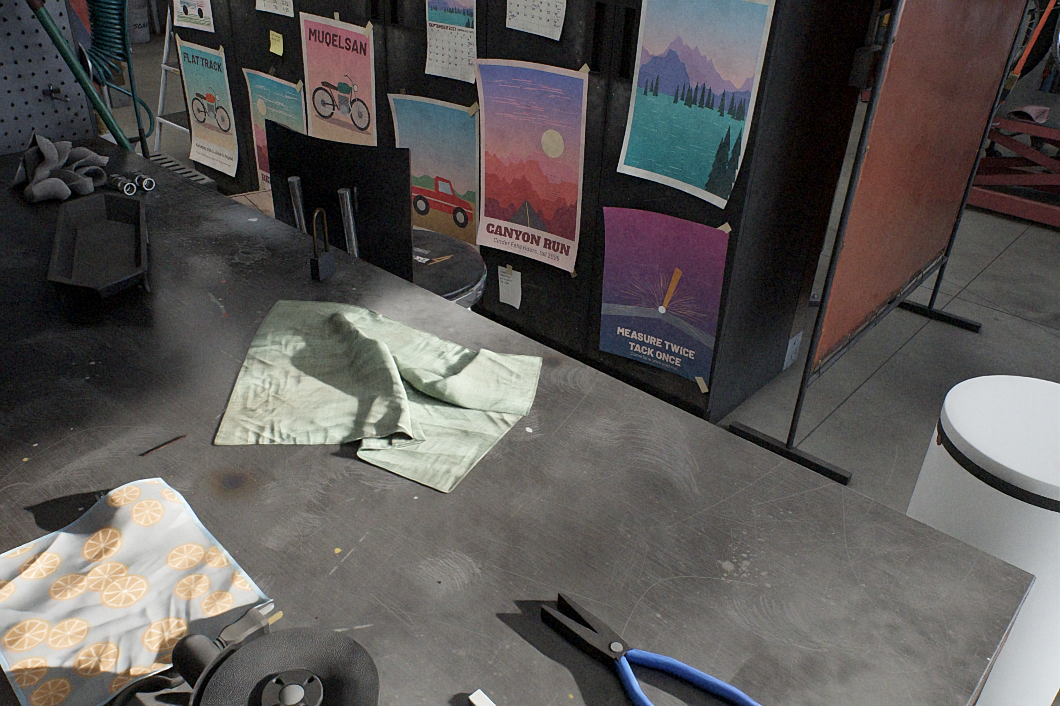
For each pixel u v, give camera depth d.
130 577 0.792
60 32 1.645
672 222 2.430
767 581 0.819
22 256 1.345
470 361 1.118
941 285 3.604
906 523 0.897
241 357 1.121
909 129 2.328
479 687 0.706
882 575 0.832
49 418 0.994
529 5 2.493
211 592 0.780
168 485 0.903
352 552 0.830
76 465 0.925
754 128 2.176
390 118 3.065
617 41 2.345
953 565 0.848
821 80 2.349
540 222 2.761
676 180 2.379
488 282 3.037
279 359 1.118
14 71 1.689
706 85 2.218
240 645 0.722
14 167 1.669
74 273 1.268
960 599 0.810
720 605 0.792
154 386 1.057
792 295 2.785
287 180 1.642
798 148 2.399
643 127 2.386
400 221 1.589
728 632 0.765
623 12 2.302
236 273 1.325
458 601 0.783
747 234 2.353
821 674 0.731
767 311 2.672
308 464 0.941
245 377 1.079
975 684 0.730
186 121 4.305
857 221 2.288
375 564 0.818
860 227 2.324
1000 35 2.689
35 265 1.321
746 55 2.119
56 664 0.710
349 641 0.621
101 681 0.697
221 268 1.337
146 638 0.734
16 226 1.439
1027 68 4.173
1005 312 3.416
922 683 0.728
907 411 2.795
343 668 0.601
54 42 1.644
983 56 2.643
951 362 3.071
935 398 2.867
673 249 2.462
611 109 2.437
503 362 1.129
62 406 1.014
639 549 0.849
